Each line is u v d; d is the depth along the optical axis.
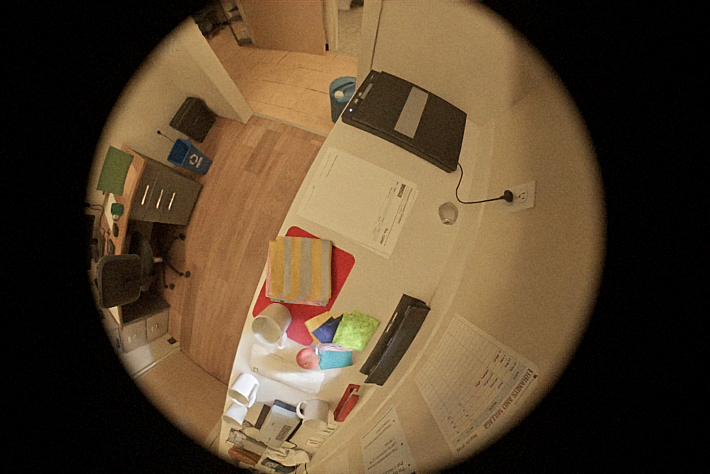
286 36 1.253
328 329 0.451
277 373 0.442
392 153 0.499
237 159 1.397
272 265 0.458
